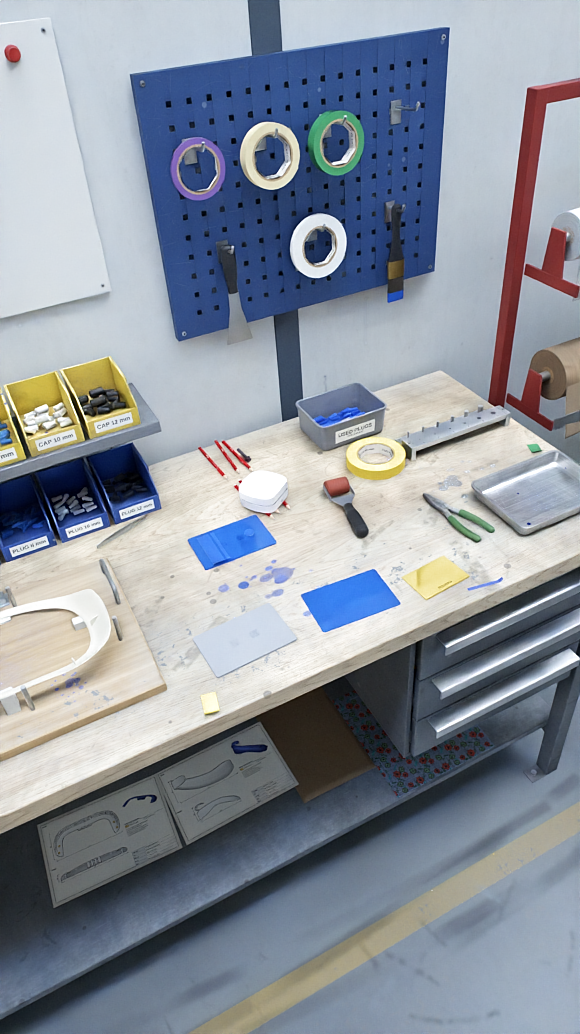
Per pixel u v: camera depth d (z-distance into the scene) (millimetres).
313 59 1331
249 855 1659
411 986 1613
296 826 1704
